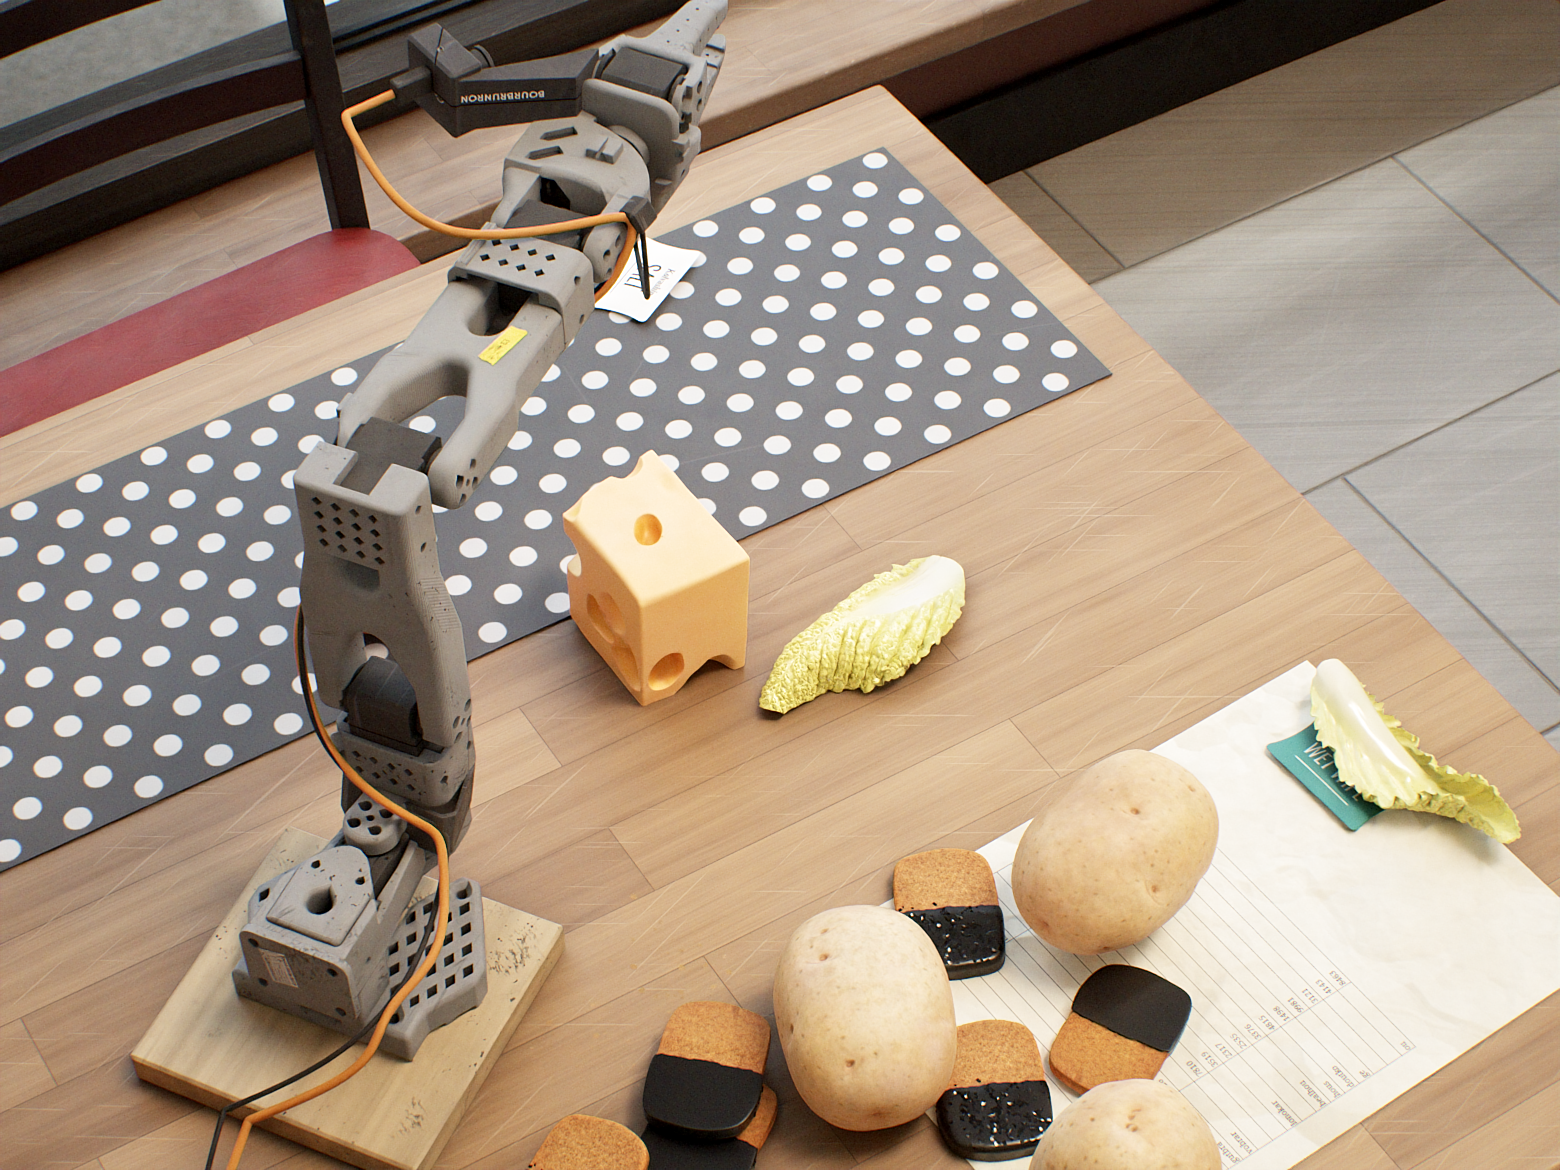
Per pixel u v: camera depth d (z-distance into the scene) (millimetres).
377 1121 1278
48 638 1480
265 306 2054
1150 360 1599
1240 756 1422
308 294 2060
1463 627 2468
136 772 1424
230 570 1508
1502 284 2740
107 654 1473
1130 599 1489
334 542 1193
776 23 2509
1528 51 2966
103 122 1991
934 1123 1294
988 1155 1276
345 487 1181
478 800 1412
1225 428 1565
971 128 2770
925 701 1448
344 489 1173
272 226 2351
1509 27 2992
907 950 1270
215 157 2369
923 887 1364
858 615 1455
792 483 1541
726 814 1405
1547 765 1416
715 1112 1276
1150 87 2865
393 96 1296
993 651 1468
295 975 1266
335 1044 1304
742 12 2520
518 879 1382
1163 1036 1308
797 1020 1261
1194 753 1424
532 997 1334
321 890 1270
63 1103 1304
